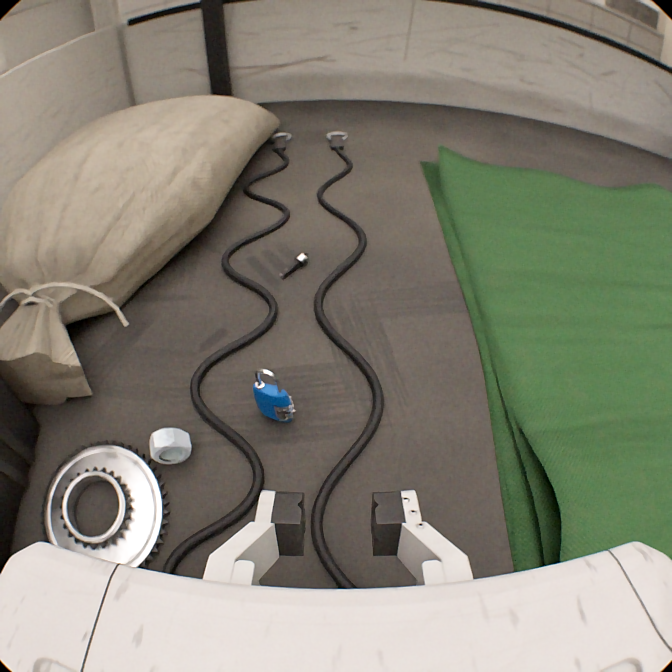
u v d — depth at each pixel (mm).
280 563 254
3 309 423
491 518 270
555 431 297
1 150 419
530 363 356
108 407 333
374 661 67
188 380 354
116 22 635
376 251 464
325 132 702
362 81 813
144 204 374
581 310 401
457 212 514
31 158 501
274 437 319
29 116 463
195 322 398
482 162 631
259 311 406
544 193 558
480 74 772
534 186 567
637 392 329
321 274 440
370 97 845
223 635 72
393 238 481
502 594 81
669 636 51
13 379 291
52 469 289
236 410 334
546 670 58
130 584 82
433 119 765
